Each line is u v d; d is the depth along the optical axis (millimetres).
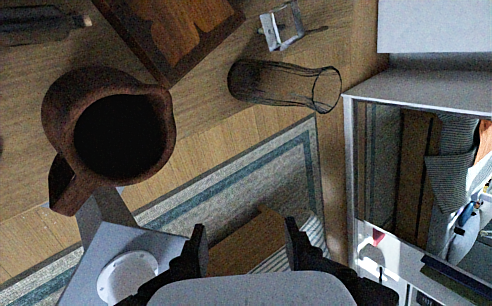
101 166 307
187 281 140
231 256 1516
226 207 1681
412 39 1935
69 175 329
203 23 442
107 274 555
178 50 430
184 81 470
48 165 385
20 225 1071
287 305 116
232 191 1673
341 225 2643
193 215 1549
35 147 371
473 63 1900
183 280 142
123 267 556
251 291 127
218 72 503
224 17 459
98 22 373
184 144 1397
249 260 1467
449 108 1513
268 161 1786
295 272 140
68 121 236
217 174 1569
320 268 155
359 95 1949
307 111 1886
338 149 2243
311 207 2235
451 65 2003
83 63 376
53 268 1183
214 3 444
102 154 375
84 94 237
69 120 236
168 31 414
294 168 1965
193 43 441
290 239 184
